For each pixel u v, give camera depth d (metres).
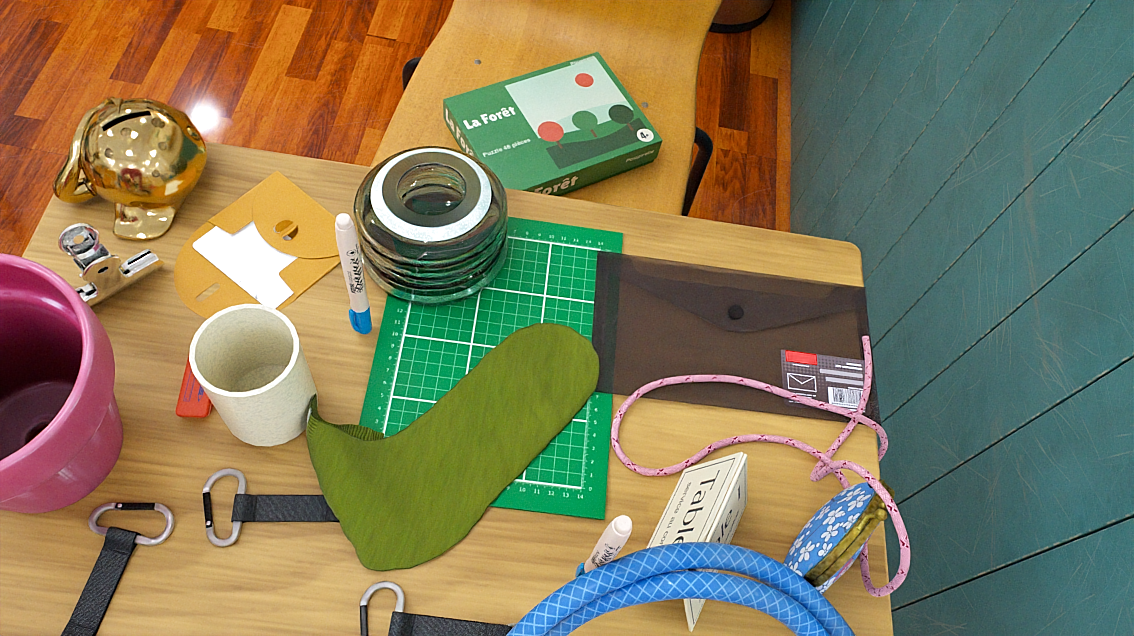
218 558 0.525
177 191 0.622
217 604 0.512
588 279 0.654
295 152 1.597
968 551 0.826
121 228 0.618
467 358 0.609
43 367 0.543
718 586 0.472
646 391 0.607
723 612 0.547
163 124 0.608
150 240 0.627
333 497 0.536
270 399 0.504
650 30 1.169
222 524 0.535
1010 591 0.747
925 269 1.030
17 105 1.571
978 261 0.906
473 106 1.051
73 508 0.528
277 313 0.516
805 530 0.555
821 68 1.628
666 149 1.116
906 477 0.983
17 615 0.495
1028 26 0.887
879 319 1.141
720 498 0.513
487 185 0.599
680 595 0.471
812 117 1.631
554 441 0.586
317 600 0.520
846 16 1.528
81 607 0.500
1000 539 0.776
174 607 0.508
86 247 0.569
